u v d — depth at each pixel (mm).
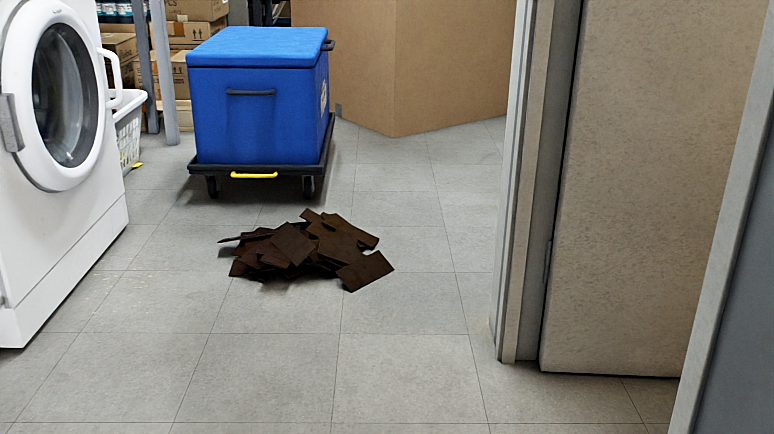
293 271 1782
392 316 1630
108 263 1863
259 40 2322
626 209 1262
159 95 2997
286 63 2084
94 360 1451
